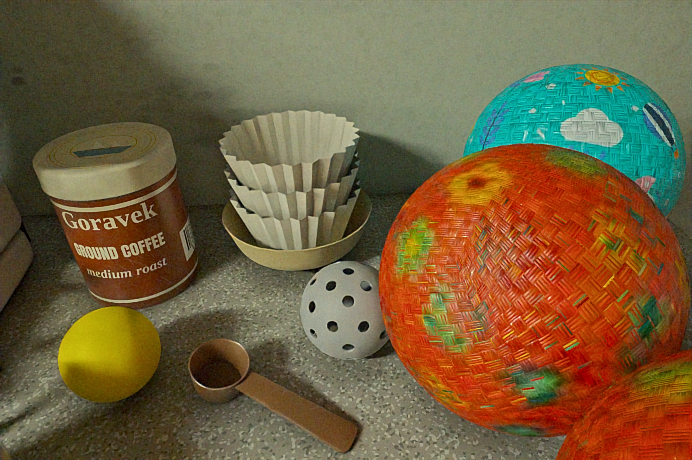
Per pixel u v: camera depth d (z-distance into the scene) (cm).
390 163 56.7
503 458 30.4
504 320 22.6
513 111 38.5
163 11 45.9
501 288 22.7
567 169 24.8
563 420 24.2
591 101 35.6
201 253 49.3
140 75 49.0
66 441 32.2
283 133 47.9
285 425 32.8
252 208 42.3
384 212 54.9
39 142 52.1
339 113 52.8
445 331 24.4
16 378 36.7
